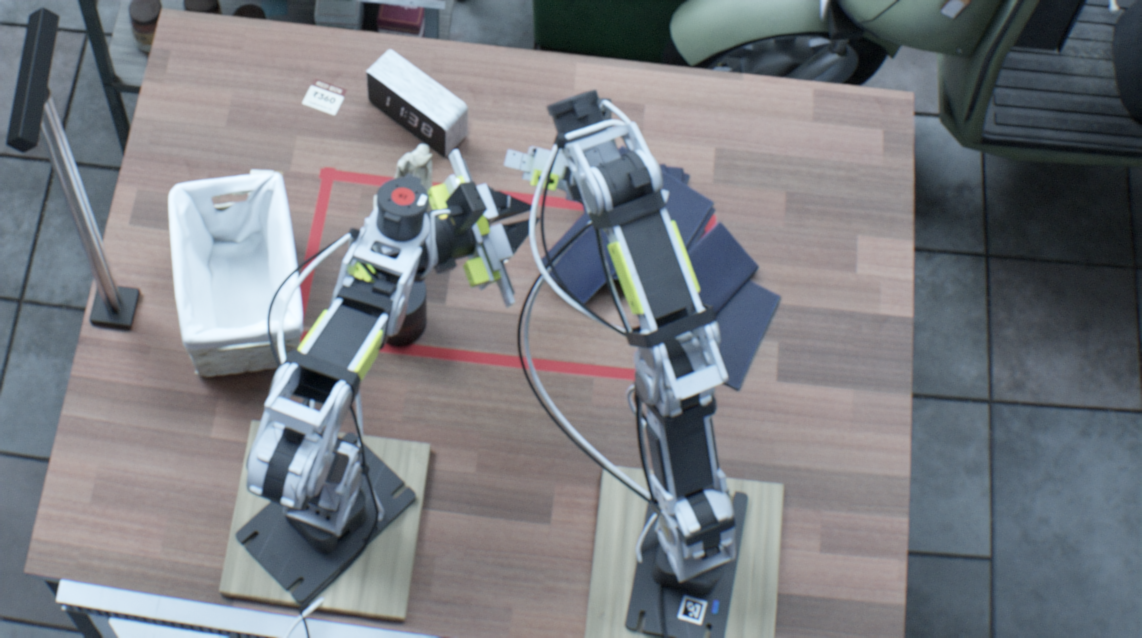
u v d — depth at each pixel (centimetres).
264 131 267.0
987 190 344.5
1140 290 331.4
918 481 312.2
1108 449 313.8
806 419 240.3
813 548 230.2
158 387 245.0
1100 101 320.2
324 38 275.8
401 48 274.6
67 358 329.1
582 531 232.6
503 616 226.5
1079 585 299.9
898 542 230.1
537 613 226.6
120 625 278.8
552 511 234.2
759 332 247.2
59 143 211.1
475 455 238.8
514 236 224.8
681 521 212.5
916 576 302.6
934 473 312.9
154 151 265.5
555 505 234.7
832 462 236.8
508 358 246.5
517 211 227.0
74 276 338.6
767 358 245.5
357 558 229.5
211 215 249.9
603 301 250.9
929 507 309.4
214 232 252.5
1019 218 340.7
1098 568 301.5
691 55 323.7
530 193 260.6
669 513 213.1
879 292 250.5
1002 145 319.4
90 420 242.4
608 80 270.8
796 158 262.7
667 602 224.3
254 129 267.3
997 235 338.8
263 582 227.9
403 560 229.3
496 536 232.5
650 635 222.9
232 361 242.5
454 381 244.8
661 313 199.0
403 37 275.6
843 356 245.3
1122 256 335.4
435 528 233.3
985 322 328.9
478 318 249.9
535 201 207.0
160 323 250.3
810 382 243.3
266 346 239.3
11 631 300.6
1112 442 314.5
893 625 223.9
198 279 243.3
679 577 218.3
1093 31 328.1
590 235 251.8
